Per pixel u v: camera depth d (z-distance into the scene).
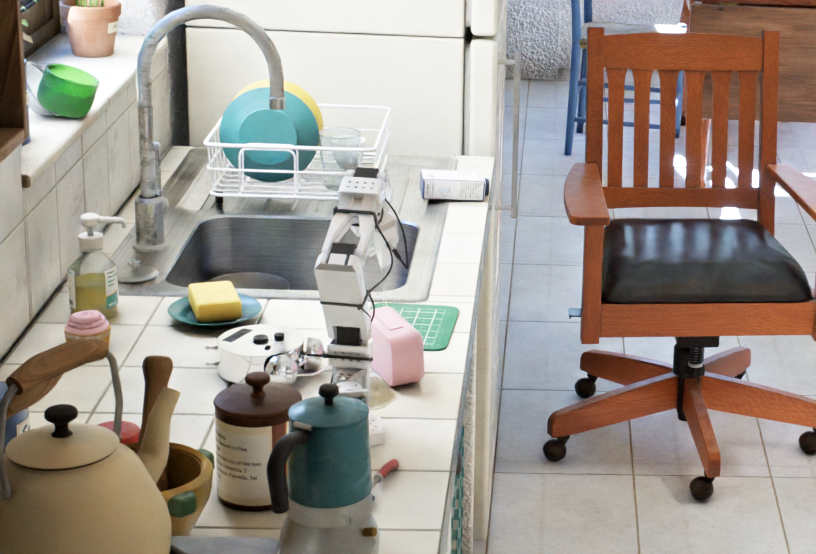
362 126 3.592
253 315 2.640
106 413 2.339
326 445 1.909
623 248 4.294
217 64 3.532
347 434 1.916
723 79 4.609
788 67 6.265
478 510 3.862
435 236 3.076
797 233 6.200
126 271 2.808
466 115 3.614
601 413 4.387
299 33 3.528
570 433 4.359
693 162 4.624
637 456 4.434
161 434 1.759
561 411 4.346
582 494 4.221
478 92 3.590
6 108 2.099
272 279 3.143
